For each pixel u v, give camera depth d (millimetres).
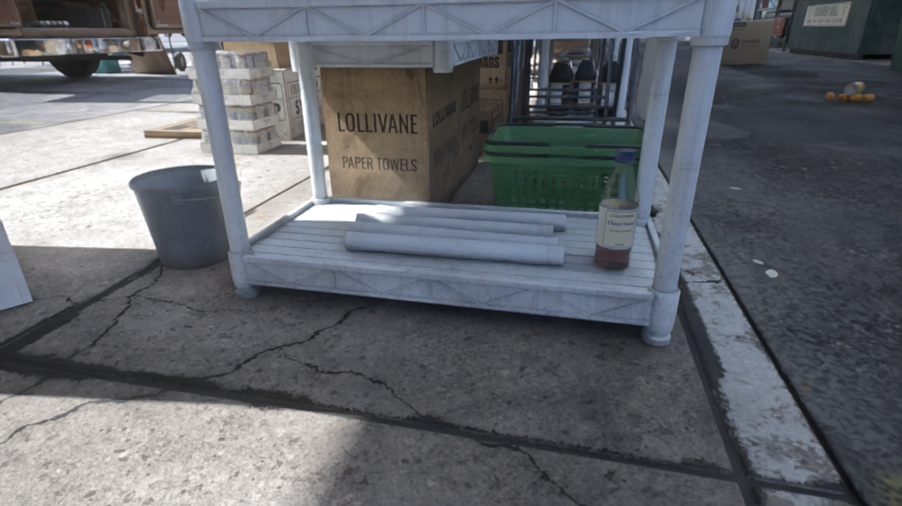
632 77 1482
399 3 764
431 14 763
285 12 812
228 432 707
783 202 1580
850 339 895
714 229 1382
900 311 980
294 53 1265
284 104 2508
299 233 1159
